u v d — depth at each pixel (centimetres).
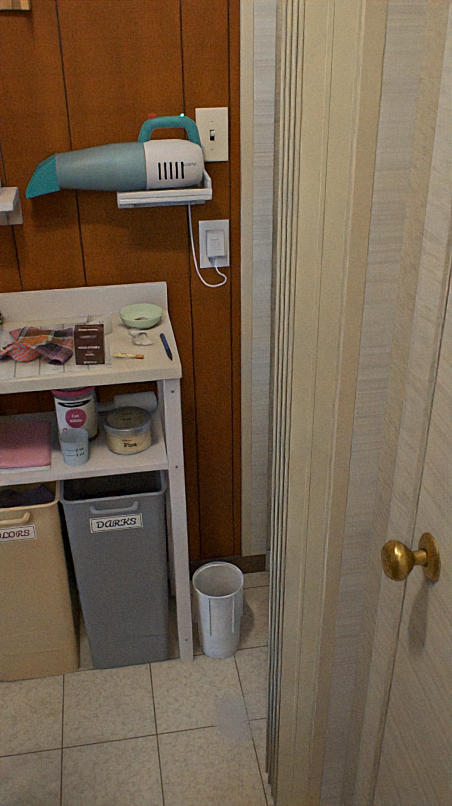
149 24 153.3
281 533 128.6
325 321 106.0
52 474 166.5
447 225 84.7
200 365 194.2
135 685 195.2
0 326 175.0
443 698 100.2
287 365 112.6
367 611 130.5
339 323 106.1
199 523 220.2
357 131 91.6
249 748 178.8
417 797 113.6
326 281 103.0
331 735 150.0
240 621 214.3
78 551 177.5
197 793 168.9
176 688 194.3
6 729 183.9
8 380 151.7
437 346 92.2
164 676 197.7
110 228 172.8
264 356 194.8
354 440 114.6
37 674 196.4
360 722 141.1
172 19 153.5
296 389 111.4
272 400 202.8
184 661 201.6
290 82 95.6
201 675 197.8
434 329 91.1
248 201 174.0
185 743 180.2
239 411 203.0
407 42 87.4
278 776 158.2
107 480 200.1
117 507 172.7
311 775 155.6
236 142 167.9
